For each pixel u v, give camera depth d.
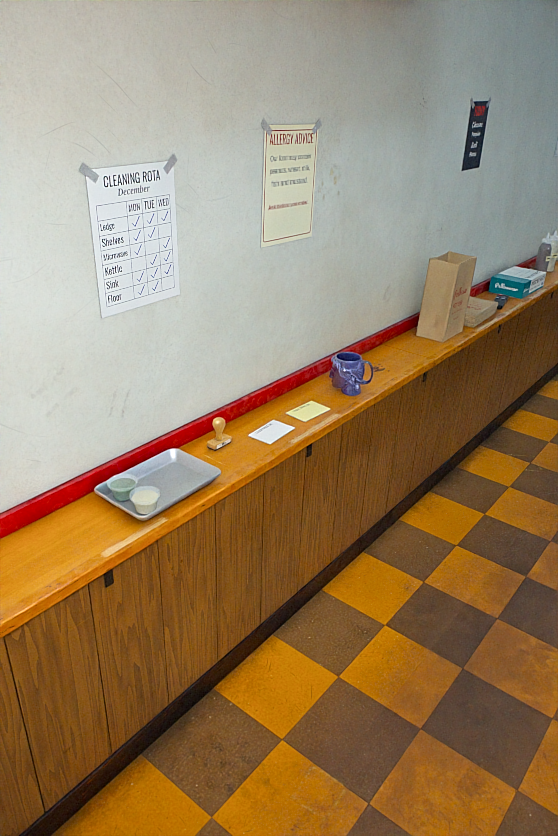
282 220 1.635
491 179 2.592
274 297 1.715
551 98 2.827
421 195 2.174
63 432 1.307
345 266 1.941
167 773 1.823
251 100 1.421
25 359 1.184
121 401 1.404
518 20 2.329
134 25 1.141
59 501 1.334
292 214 1.659
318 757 1.881
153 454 1.514
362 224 1.941
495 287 2.860
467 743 1.934
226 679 2.116
